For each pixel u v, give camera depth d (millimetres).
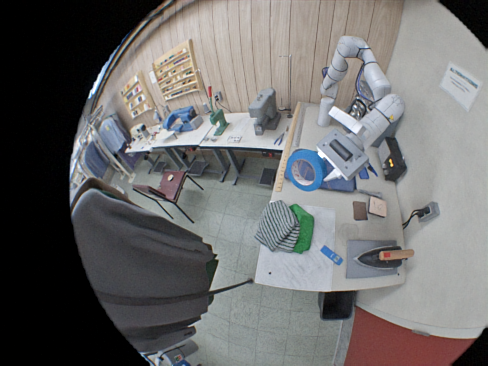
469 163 244
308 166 689
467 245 211
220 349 643
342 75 521
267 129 1123
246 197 1634
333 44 674
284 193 680
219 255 1263
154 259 261
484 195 172
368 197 694
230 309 973
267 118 1060
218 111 983
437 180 424
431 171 464
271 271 498
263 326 920
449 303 175
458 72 159
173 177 1187
